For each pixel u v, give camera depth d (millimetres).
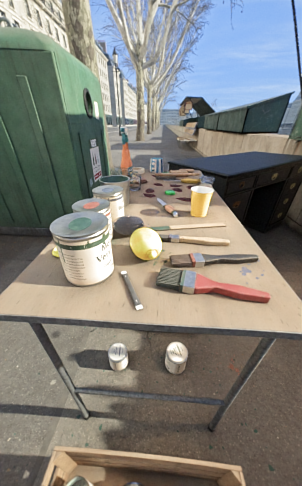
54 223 361
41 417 804
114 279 409
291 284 1464
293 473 691
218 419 683
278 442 749
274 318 327
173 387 889
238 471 545
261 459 713
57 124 1473
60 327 1150
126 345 1059
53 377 924
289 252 1829
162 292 378
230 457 714
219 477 631
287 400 856
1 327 1151
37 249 1864
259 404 841
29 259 1726
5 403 846
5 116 1472
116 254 486
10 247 1893
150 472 677
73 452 575
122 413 810
